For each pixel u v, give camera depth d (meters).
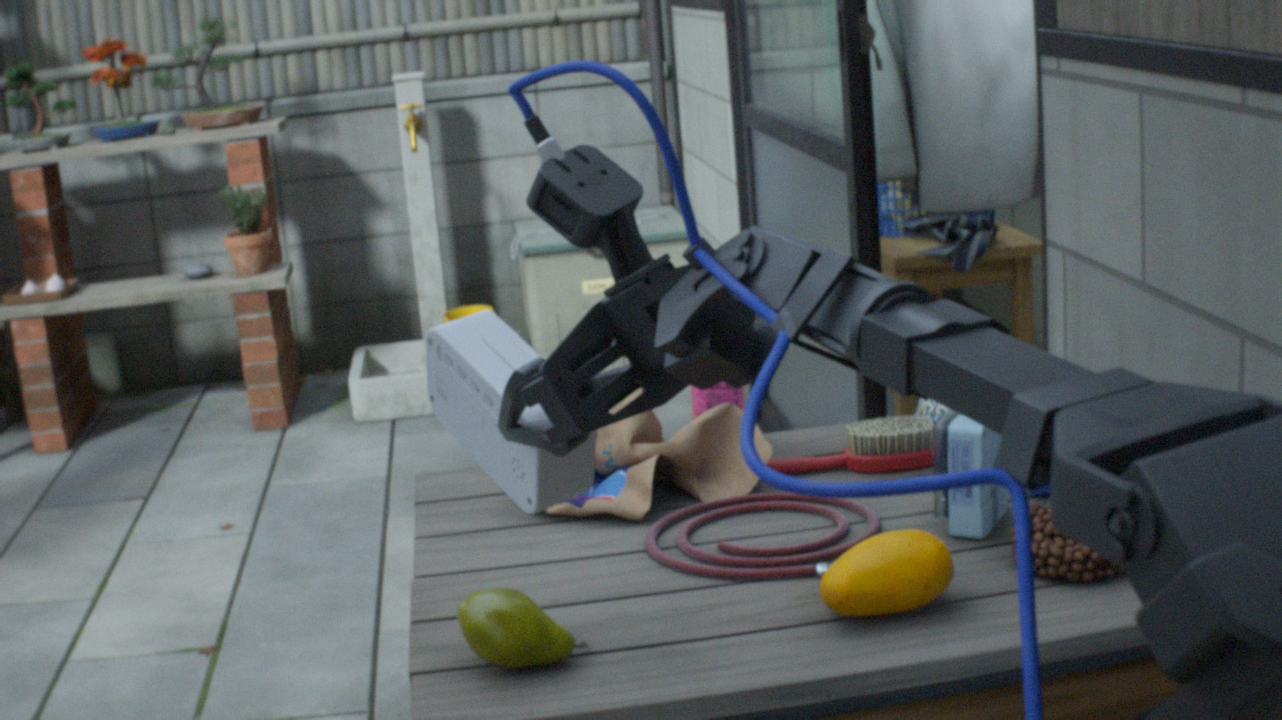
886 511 1.338
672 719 1.028
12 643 2.631
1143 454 0.480
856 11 2.423
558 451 0.796
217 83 4.247
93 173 4.228
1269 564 0.422
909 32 2.738
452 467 3.493
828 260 0.660
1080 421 0.490
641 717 1.024
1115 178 1.443
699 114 3.921
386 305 4.448
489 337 0.905
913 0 2.725
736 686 1.036
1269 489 0.446
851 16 2.424
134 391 4.383
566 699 1.037
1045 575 1.151
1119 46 1.382
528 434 0.818
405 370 4.232
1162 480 0.438
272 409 3.880
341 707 2.340
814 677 1.039
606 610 1.181
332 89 4.300
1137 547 0.444
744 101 3.352
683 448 1.417
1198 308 1.295
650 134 4.428
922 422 1.452
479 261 4.454
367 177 4.346
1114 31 1.397
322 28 4.248
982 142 2.827
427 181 4.154
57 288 3.768
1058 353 1.651
